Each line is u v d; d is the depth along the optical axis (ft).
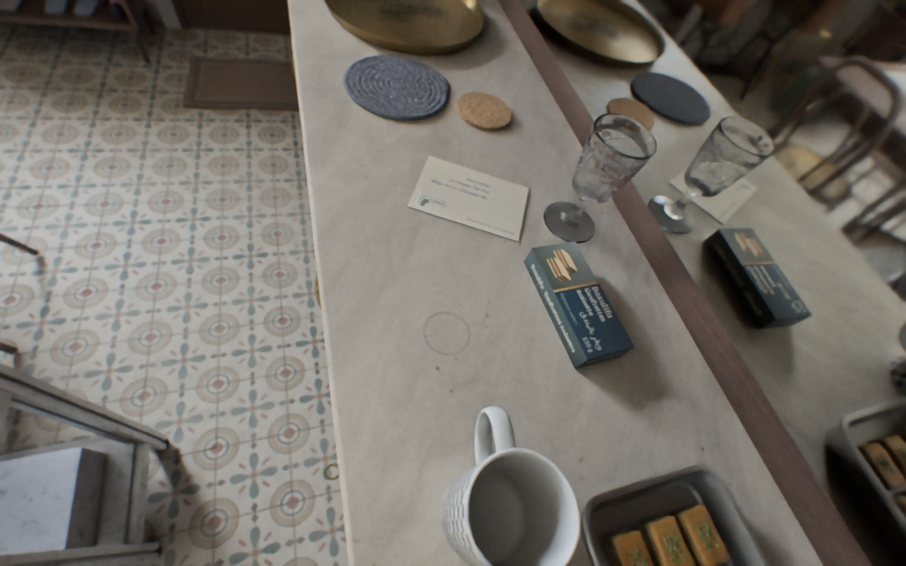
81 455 2.852
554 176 2.045
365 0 2.543
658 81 1.666
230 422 3.879
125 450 3.183
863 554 1.192
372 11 2.491
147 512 3.400
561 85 2.330
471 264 1.644
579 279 1.582
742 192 1.390
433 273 1.582
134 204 4.885
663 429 1.439
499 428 1.002
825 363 1.215
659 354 1.605
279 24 7.095
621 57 1.846
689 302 1.670
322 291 1.445
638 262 1.849
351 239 1.585
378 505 1.134
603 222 1.941
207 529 3.424
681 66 1.554
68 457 2.819
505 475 1.189
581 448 1.341
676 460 1.388
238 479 3.654
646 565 1.114
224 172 5.415
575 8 2.110
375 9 2.511
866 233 1.082
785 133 1.239
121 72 5.980
